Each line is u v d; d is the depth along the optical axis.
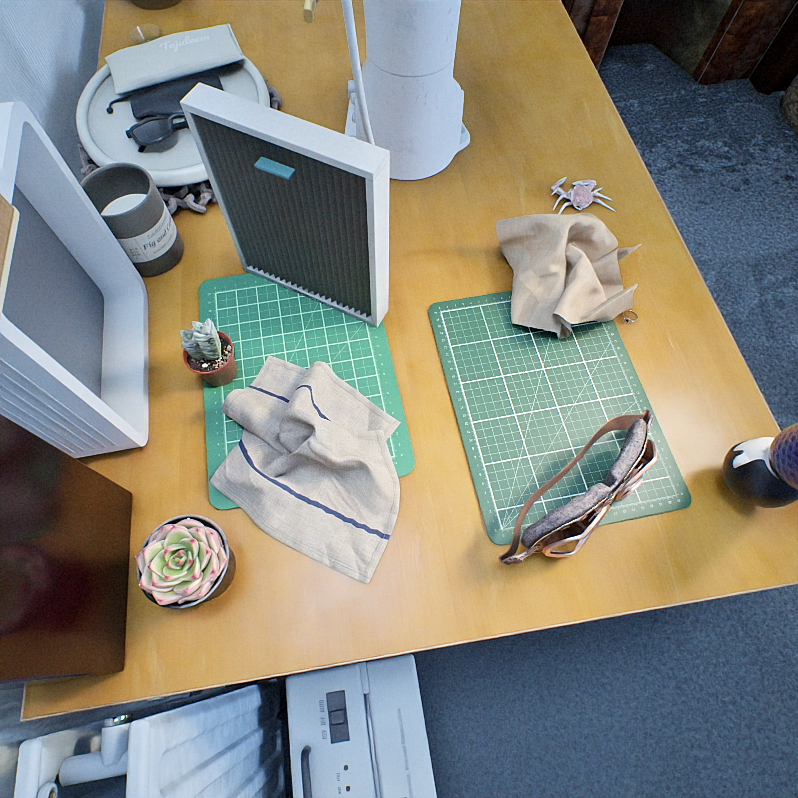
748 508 0.551
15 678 0.342
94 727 0.515
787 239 1.654
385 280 0.588
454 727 1.094
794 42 1.789
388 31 0.589
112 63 0.756
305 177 0.479
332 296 0.638
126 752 0.453
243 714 0.729
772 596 1.205
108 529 0.491
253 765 0.744
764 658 1.151
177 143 0.724
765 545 0.535
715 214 1.697
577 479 0.561
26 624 0.360
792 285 1.578
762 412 0.598
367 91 0.681
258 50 0.874
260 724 0.814
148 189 0.641
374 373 0.615
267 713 0.868
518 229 0.635
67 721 0.598
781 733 1.092
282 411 0.574
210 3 0.930
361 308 0.628
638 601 0.512
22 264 0.479
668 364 0.624
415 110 0.667
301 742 0.772
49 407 0.450
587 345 0.631
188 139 0.728
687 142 1.838
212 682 0.481
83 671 0.419
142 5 0.927
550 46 0.881
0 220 0.325
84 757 0.453
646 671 1.140
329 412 0.589
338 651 0.493
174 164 0.707
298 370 0.614
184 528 0.473
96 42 0.967
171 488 0.558
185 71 0.753
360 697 0.797
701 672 1.139
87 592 0.441
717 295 1.562
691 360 0.626
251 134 0.459
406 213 0.723
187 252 0.693
